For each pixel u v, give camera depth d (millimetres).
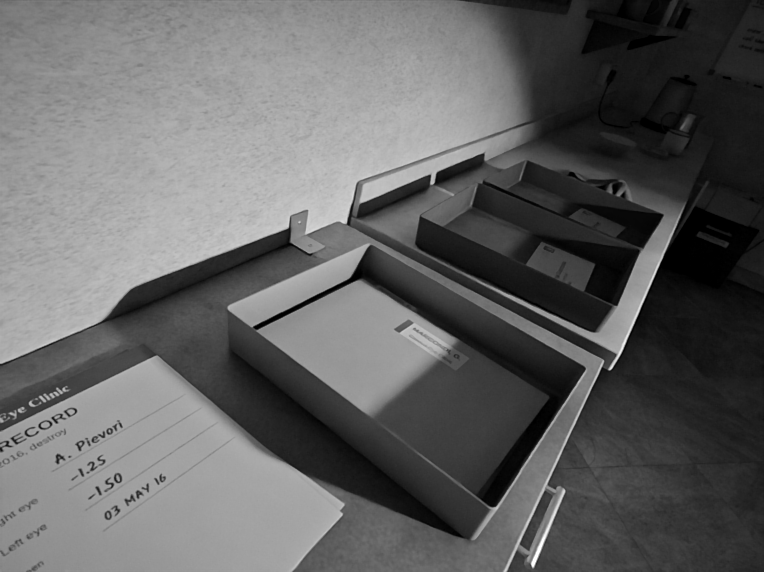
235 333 586
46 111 452
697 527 1680
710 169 3289
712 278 3225
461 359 663
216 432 507
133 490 442
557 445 596
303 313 672
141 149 545
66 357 550
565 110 1941
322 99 753
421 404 581
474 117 1267
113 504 428
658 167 1800
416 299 754
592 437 1916
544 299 835
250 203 727
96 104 485
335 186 889
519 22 1225
